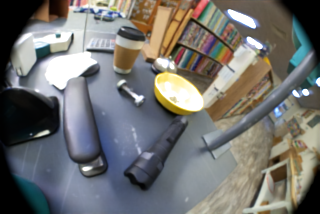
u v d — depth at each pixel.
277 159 1.993
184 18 1.737
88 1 1.772
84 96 0.110
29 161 0.068
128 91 0.204
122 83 0.203
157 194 0.126
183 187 0.146
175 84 0.290
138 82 0.258
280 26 1.259
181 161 0.175
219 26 2.045
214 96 1.558
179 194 0.136
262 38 2.884
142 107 0.214
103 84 0.206
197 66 3.069
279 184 1.326
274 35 1.886
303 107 3.904
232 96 1.632
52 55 0.185
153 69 0.311
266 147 2.663
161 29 0.300
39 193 0.051
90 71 0.200
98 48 0.267
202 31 2.120
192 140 0.215
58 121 0.122
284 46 1.854
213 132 0.254
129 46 0.192
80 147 0.075
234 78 1.335
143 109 0.212
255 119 0.135
